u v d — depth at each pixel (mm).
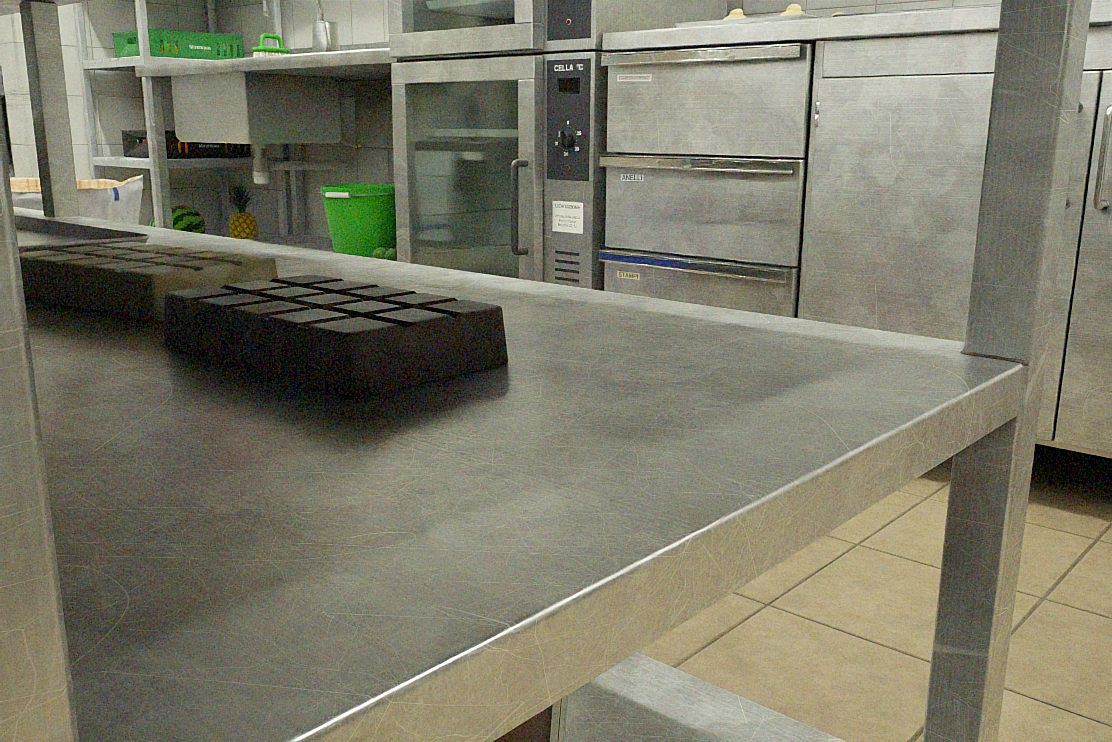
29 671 182
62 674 187
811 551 1680
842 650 1362
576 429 473
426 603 300
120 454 433
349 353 516
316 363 533
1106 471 2084
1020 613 1470
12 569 177
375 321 545
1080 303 1756
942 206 1885
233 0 4498
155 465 419
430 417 490
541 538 347
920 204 1912
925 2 2510
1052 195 593
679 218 2283
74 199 1531
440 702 267
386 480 403
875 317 2012
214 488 393
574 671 311
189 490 391
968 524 655
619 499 384
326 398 523
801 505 411
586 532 353
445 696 268
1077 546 1708
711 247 2240
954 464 655
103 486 394
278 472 411
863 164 1973
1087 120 1698
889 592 1534
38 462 178
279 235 4585
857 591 1536
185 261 784
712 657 1342
